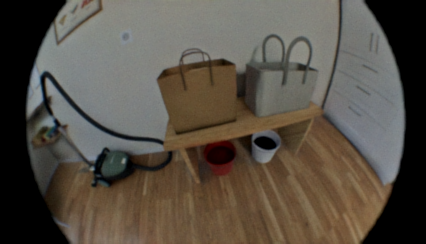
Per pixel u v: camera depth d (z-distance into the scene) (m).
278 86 0.530
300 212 0.541
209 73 0.450
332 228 0.366
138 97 0.769
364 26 0.331
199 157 1.021
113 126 0.851
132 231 0.509
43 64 0.288
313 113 0.609
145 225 0.562
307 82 0.535
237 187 0.776
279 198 0.657
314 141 0.973
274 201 0.649
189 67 0.586
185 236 0.527
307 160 0.836
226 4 0.528
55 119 0.408
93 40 0.445
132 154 1.066
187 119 0.550
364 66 0.495
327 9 0.519
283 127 1.014
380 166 0.400
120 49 0.551
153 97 0.798
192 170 0.711
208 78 0.461
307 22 0.615
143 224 0.566
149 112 0.858
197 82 0.461
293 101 0.599
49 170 0.658
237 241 0.487
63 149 0.826
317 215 0.482
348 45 0.600
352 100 0.737
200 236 0.528
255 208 0.638
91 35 0.419
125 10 0.418
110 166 0.721
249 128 0.577
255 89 0.572
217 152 0.880
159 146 1.081
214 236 0.525
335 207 0.466
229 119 0.604
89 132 0.816
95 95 0.659
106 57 0.545
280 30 0.657
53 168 0.754
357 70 0.600
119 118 0.824
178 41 0.622
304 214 0.521
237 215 0.619
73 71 0.489
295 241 0.405
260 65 0.656
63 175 0.756
